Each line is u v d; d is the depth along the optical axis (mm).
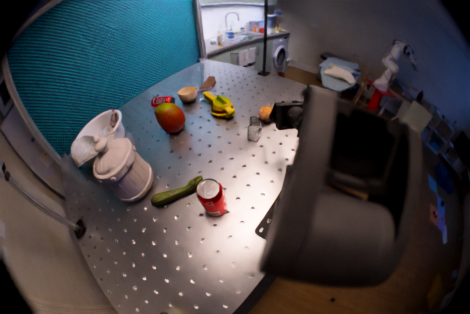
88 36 392
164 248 363
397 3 693
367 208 71
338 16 1765
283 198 92
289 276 67
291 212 68
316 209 71
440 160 1454
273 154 545
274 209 401
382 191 82
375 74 2077
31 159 381
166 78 997
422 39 794
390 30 1241
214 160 538
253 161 530
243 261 347
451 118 1017
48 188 549
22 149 295
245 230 396
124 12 468
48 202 478
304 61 2963
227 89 825
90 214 403
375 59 1879
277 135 599
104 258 318
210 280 316
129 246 356
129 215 416
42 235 276
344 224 64
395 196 76
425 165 1440
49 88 340
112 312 331
